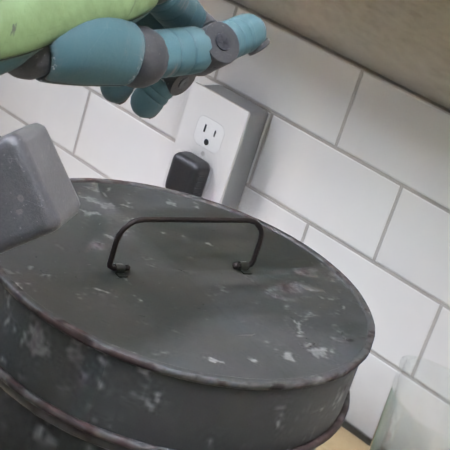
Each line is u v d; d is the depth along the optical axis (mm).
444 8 1009
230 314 673
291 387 622
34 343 622
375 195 1062
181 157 1122
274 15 1121
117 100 519
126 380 606
